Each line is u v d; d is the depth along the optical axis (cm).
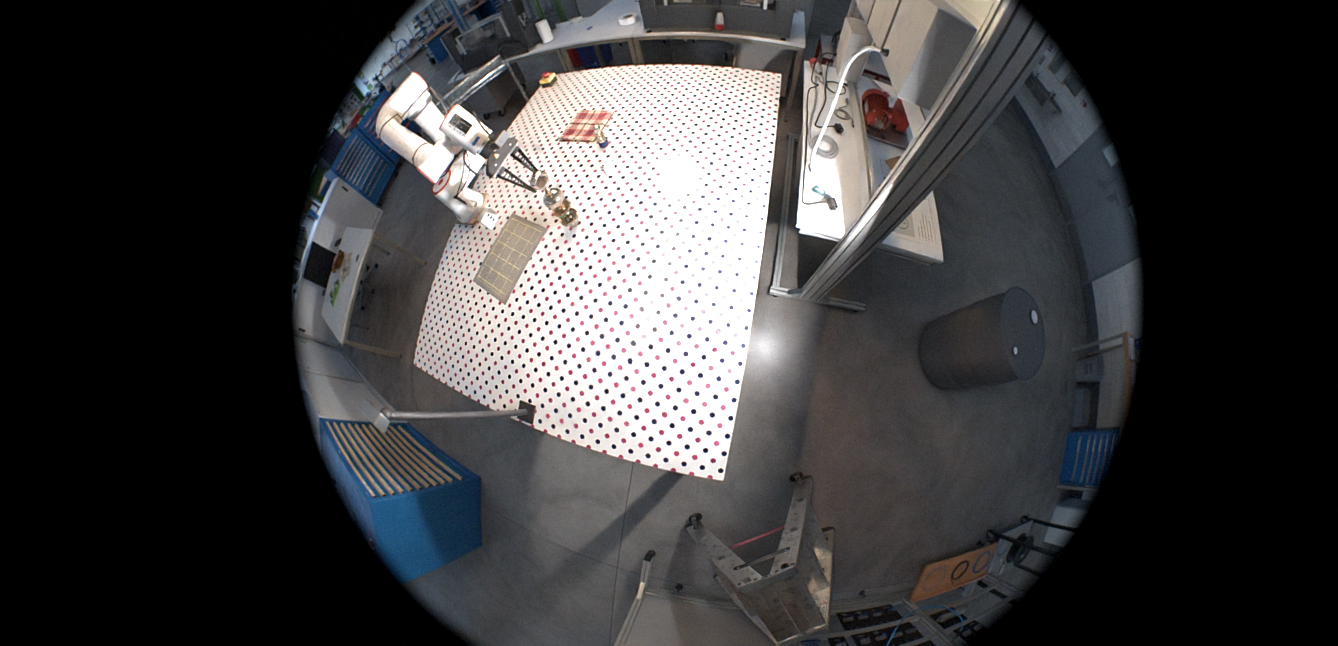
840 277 130.4
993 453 139.8
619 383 78.4
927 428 149.8
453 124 43.7
